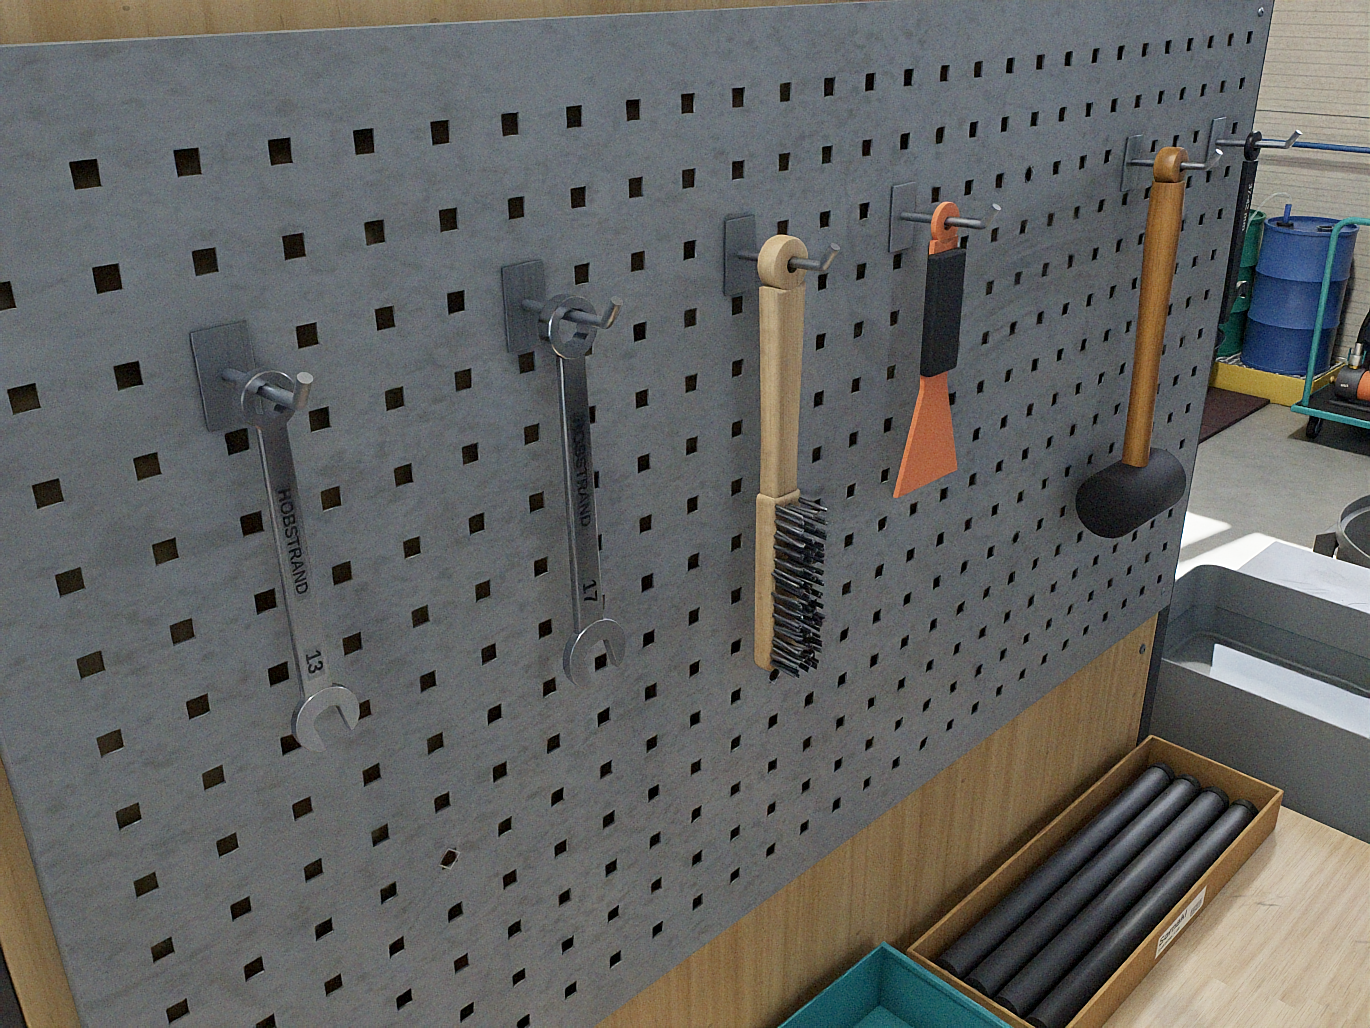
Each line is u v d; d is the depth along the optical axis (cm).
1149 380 101.4
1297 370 516.0
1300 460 463.8
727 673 79.9
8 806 50.6
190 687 52.9
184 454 49.6
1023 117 85.2
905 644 98.6
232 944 58.4
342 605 57.2
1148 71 95.6
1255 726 144.6
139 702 51.4
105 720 50.6
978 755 114.1
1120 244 100.9
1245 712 144.8
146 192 45.6
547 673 68.1
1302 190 526.1
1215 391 532.0
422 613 62.9
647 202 63.2
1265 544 398.4
